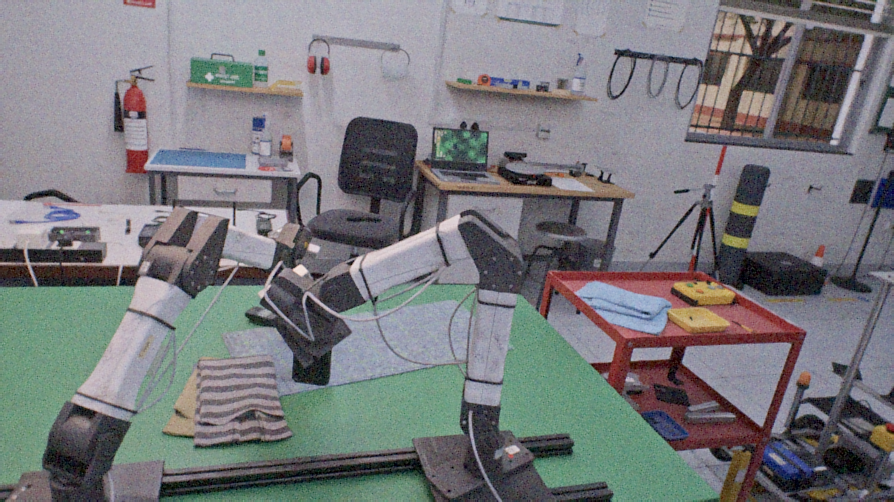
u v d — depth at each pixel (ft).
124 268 5.476
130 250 5.822
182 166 9.436
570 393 4.435
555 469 3.601
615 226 11.762
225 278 5.864
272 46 10.627
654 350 10.785
